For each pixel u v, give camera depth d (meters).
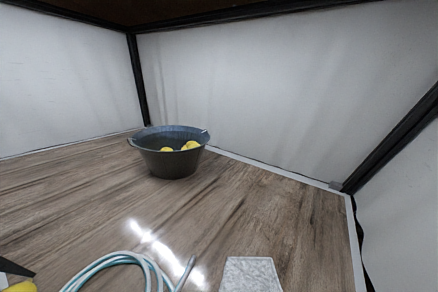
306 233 0.468
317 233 0.470
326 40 0.503
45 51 0.717
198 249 0.406
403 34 0.416
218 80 0.782
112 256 0.363
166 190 0.605
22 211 0.480
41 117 0.801
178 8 1.422
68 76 0.812
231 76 0.733
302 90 0.602
